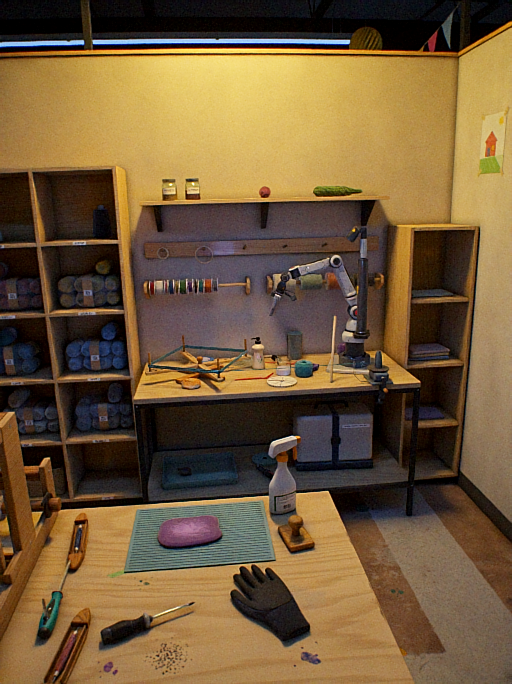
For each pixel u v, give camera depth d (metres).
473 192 2.677
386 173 2.848
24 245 2.448
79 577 1.238
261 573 1.220
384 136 2.796
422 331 3.096
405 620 2.023
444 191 2.905
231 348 2.830
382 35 4.792
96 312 2.564
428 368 3.161
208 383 2.591
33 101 2.579
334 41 4.192
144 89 2.618
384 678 0.945
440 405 3.143
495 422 2.579
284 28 4.703
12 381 2.617
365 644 1.025
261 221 2.825
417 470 3.037
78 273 2.811
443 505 2.807
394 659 0.986
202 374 2.668
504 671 1.768
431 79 2.744
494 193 2.480
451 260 2.908
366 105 2.746
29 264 2.772
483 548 2.437
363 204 2.837
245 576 1.216
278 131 2.736
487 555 2.386
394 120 2.780
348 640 1.036
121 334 2.919
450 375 2.992
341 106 2.735
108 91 2.604
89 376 2.669
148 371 2.582
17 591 1.151
